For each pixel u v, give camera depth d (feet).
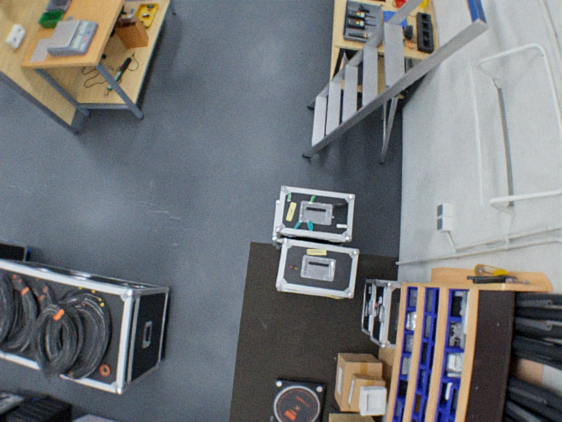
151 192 8.369
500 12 3.988
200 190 8.377
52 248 8.038
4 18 5.258
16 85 6.039
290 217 5.434
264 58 9.234
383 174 8.468
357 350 7.512
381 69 8.427
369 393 5.789
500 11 3.985
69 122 8.315
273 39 9.389
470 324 3.410
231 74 9.117
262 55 9.258
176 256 8.016
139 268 7.947
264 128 8.742
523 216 3.515
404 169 8.335
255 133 8.711
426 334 4.820
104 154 8.609
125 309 5.416
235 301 7.788
